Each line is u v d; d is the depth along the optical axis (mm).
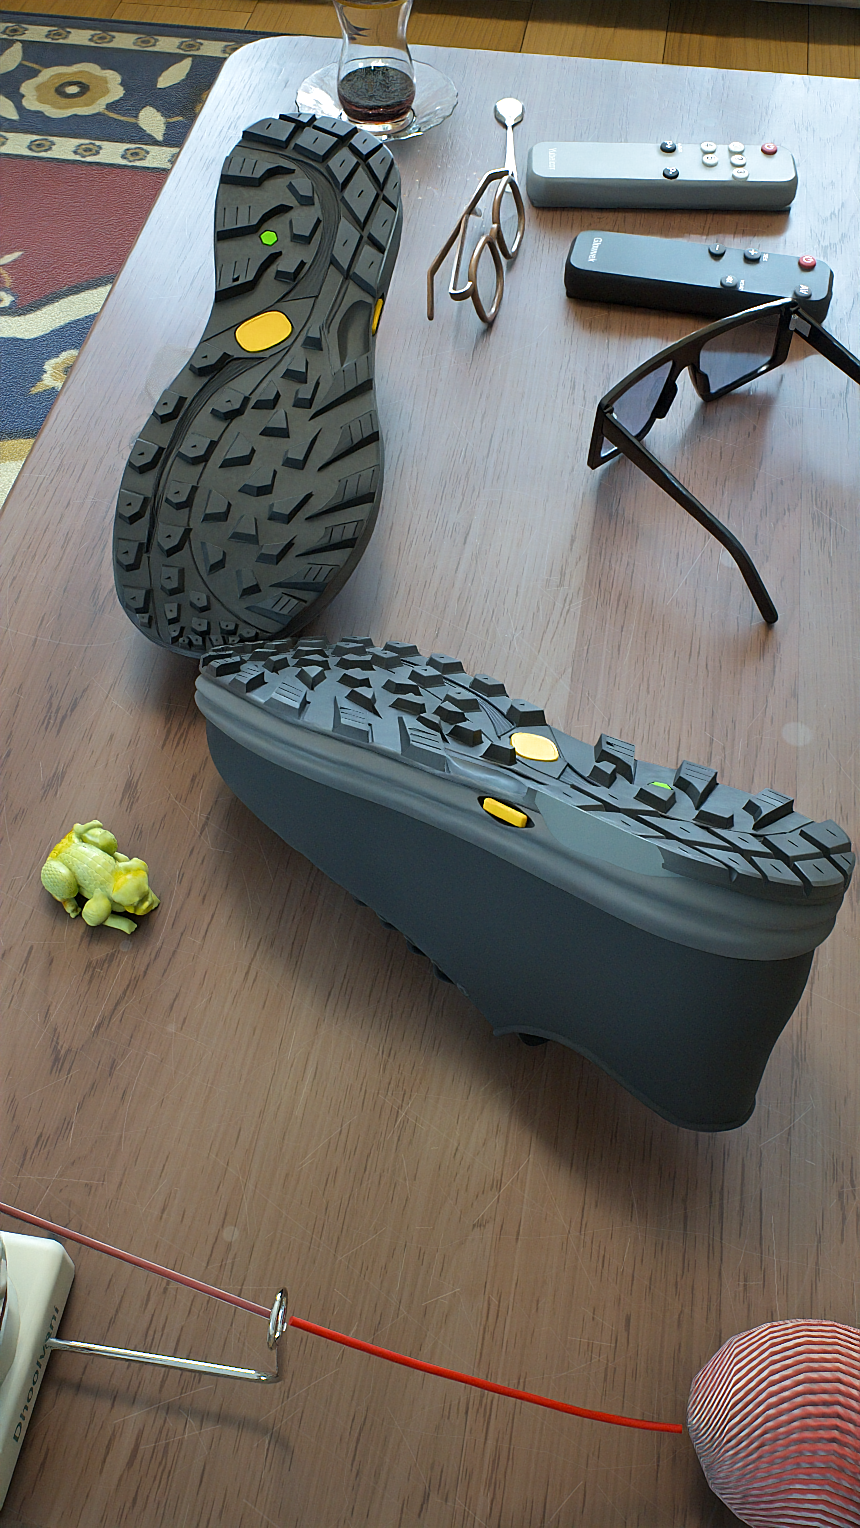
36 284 1649
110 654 717
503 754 544
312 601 674
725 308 868
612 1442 498
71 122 1859
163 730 688
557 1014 529
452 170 978
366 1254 537
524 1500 487
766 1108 571
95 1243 442
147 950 616
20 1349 489
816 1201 548
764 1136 564
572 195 941
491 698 613
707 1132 521
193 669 711
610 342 864
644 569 750
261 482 679
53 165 1798
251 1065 583
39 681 707
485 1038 590
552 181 936
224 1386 509
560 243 926
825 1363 452
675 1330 520
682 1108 515
